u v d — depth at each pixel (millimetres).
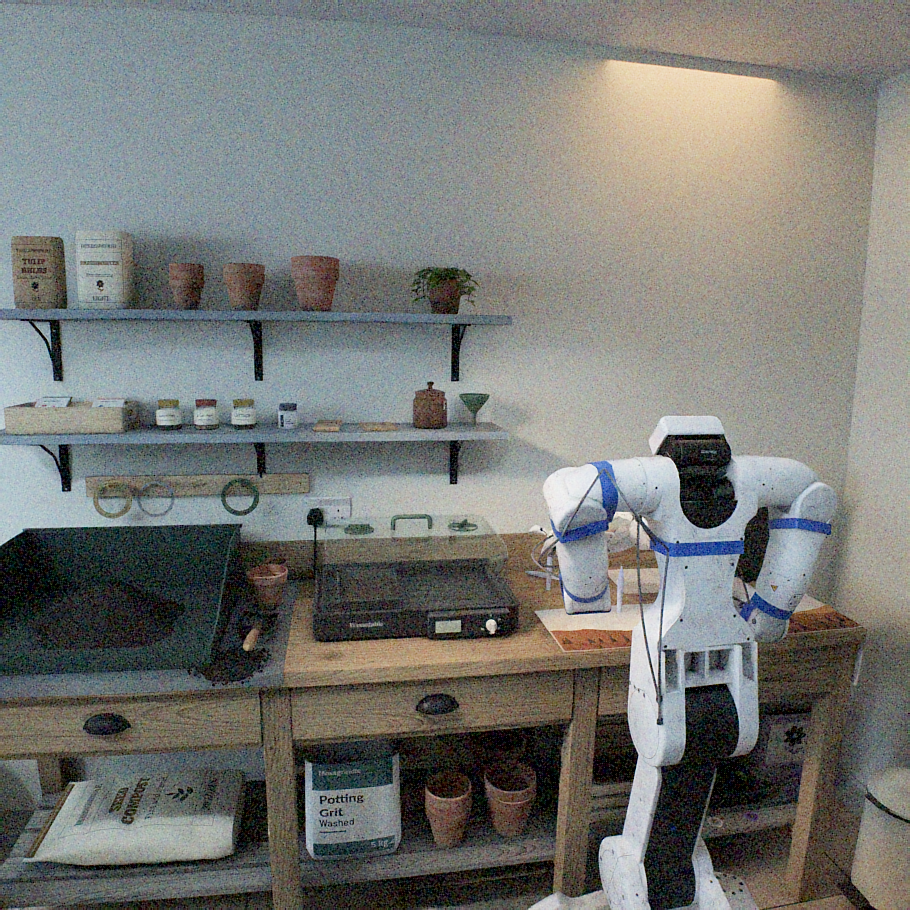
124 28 1766
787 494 1249
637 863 1359
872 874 1860
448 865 1768
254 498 1990
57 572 1908
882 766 2194
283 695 1535
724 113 2091
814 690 1788
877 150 2188
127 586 1715
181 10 1782
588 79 2002
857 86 2153
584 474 1195
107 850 1664
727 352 2225
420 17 1835
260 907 1889
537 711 1650
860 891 1900
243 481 1990
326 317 1775
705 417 1281
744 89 2089
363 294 1995
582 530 1201
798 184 2173
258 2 1746
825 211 2205
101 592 1666
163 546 1949
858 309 2285
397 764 1769
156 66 1796
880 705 2211
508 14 1808
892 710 2158
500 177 2007
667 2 1709
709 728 1204
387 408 2062
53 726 1451
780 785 2349
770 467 1245
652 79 2035
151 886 1656
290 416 1883
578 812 1726
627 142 2054
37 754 1467
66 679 1431
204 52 1811
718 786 2033
